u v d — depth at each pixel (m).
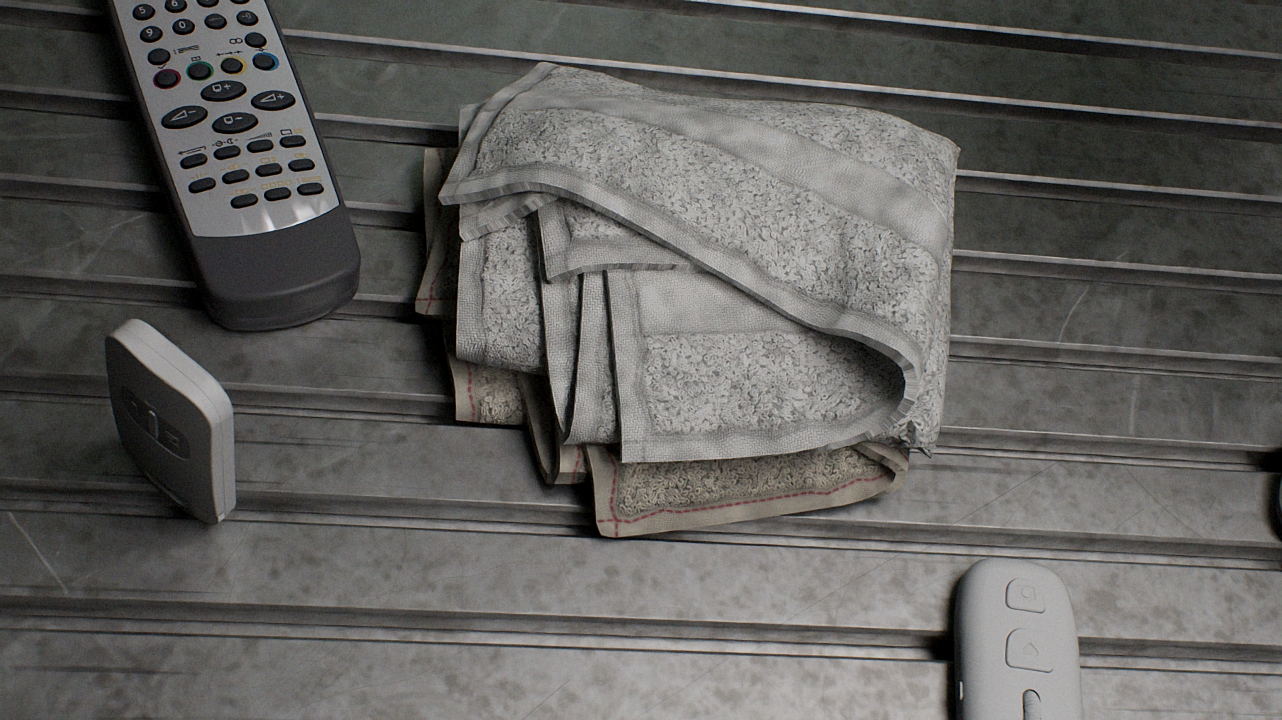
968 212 0.656
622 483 0.551
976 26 0.709
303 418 0.559
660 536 0.574
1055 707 0.536
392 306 0.592
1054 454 0.620
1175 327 0.645
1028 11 0.719
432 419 0.581
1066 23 0.719
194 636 0.515
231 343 0.568
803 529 0.578
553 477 0.553
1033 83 0.698
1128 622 0.576
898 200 0.564
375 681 0.518
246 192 0.574
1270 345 0.649
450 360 0.570
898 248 0.551
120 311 0.567
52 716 0.495
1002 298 0.637
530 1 0.671
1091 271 0.658
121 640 0.510
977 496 0.591
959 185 0.672
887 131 0.587
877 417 0.539
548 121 0.574
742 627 0.550
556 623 0.541
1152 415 0.622
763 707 0.536
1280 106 0.716
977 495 0.591
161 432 0.495
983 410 0.610
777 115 0.587
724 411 0.544
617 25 0.673
